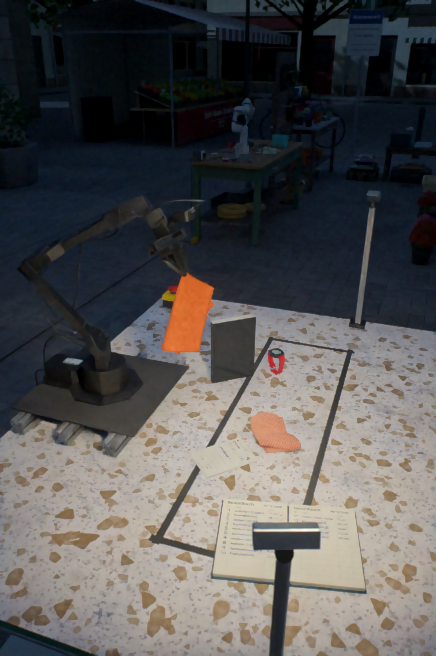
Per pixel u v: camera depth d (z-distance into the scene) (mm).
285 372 1815
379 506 1277
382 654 961
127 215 1406
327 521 1218
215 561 1120
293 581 1080
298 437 1506
